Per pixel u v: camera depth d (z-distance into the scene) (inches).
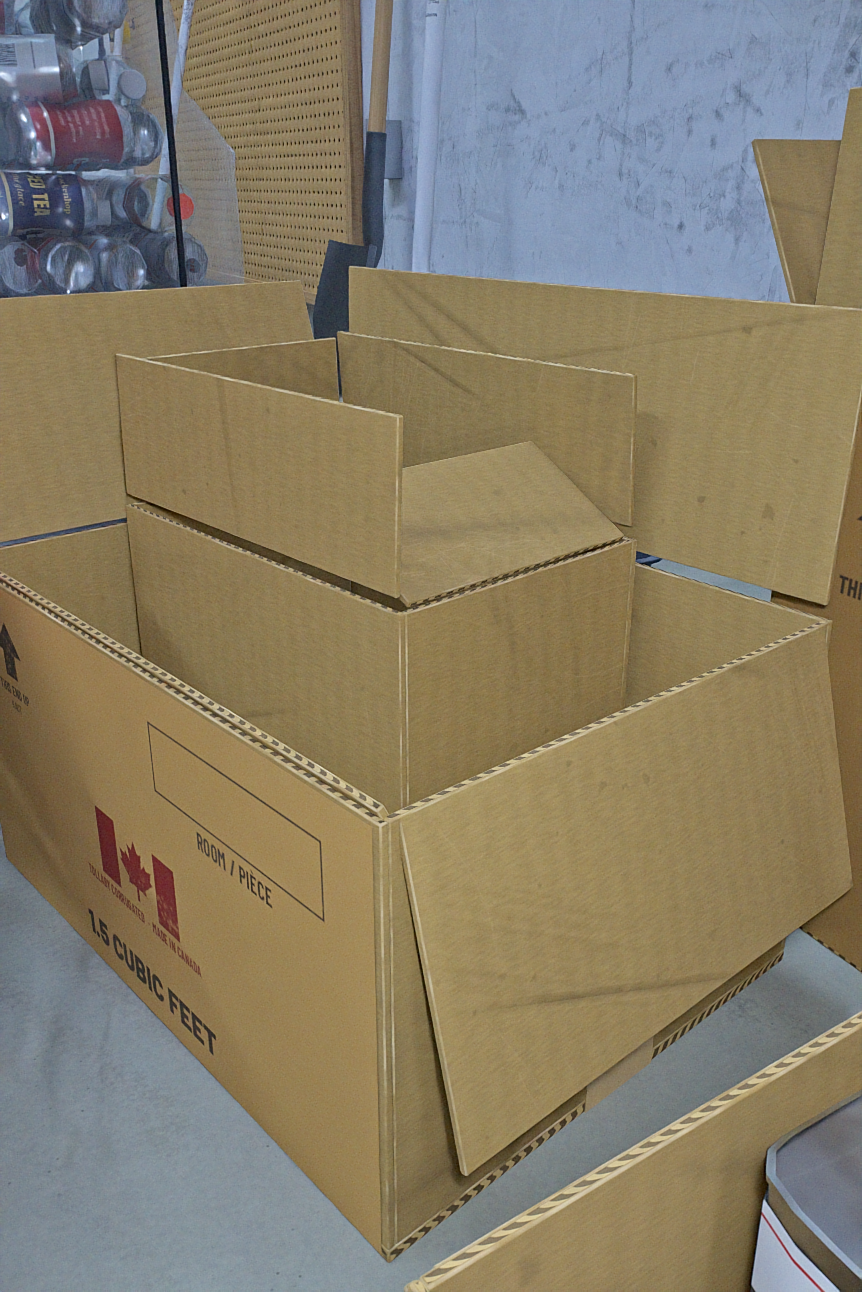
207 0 113.58
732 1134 11.76
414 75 81.19
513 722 22.44
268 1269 17.25
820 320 19.76
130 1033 21.97
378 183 82.84
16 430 25.37
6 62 45.05
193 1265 17.32
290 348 27.91
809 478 20.59
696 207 57.77
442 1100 17.01
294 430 20.42
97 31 45.87
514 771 15.79
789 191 22.56
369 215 83.52
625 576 23.63
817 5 49.05
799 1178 10.89
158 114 135.76
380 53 79.91
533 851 16.10
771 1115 12.11
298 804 15.73
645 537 23.76
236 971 18.82
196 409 22.77
